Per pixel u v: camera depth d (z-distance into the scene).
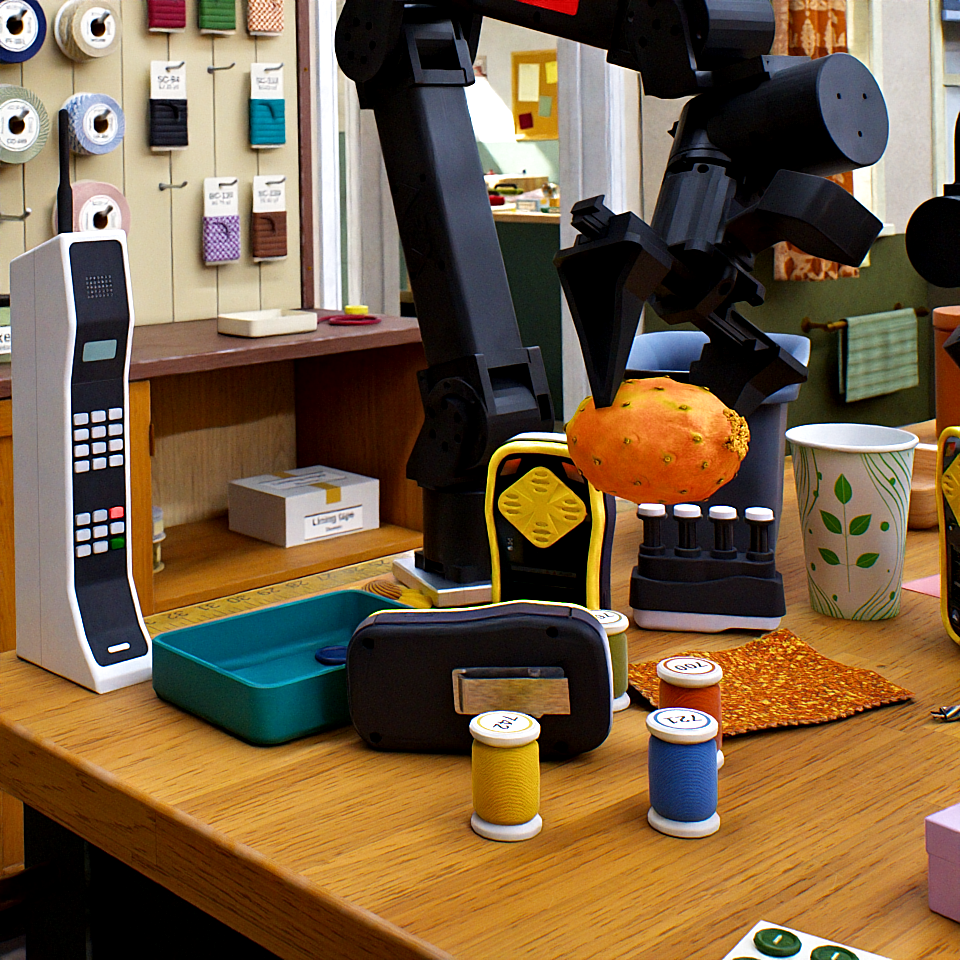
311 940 0.649
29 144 2.723
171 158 2.994
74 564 0.903
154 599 2.552
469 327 1.036
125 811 0.753
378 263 4.967
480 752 0.693
